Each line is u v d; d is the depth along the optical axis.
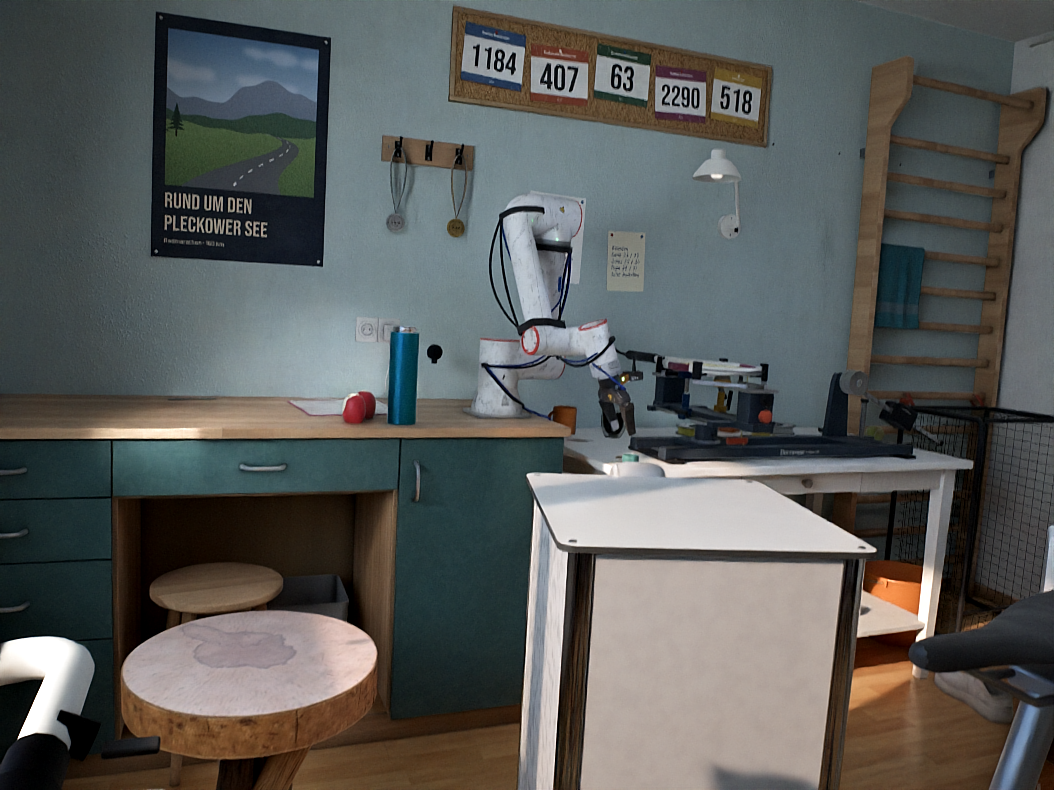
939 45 3.273
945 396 3.367
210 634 1.576
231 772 1.426
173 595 1.900
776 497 1.365
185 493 1.858
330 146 2.488
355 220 2.541
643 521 1.160
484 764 2.059
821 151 3.125
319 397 2.543
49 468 1.752
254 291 2.460
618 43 2.770
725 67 2.926
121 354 2.350
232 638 1.564
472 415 2.313
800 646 1.078
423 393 2.682
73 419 1.864
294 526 2.557
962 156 3.275
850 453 2.499
